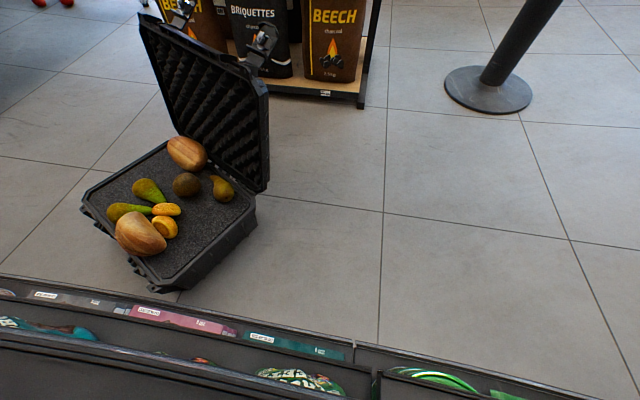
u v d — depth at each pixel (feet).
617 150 3.405
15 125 3.887
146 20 2.105
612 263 2.604
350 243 2.761
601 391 2.068
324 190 3.150
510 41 3.504
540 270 2.569
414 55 4.821
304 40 3.431
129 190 2.627
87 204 2.524
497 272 2.561
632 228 2.807
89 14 5.904
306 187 3.180
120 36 5.381
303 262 2.655
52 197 3.168
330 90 3.779
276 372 0.871
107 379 0.459
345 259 2.664
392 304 2.413
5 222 2.989
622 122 3.681
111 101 4.202
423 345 2.226
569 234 2.776
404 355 1.780
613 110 3.821
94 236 2.866
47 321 1.246
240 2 3.171
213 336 1.171
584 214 2.905
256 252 2.724
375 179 3.229
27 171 3.400
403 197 3.072
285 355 1.141
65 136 3.757
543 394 1.687
